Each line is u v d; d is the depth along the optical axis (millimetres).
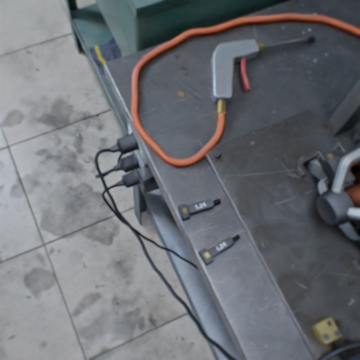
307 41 779
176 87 728
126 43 906
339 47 778
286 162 674
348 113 639
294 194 655
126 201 1554
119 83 725
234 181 657
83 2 1881
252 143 683
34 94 1698
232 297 605
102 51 1534
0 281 1429
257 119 714
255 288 611
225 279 614
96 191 1562
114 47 1528
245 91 733
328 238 632
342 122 660
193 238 633
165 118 705
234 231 641
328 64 763
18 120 1652
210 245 631
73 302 1416
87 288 1435
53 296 1420
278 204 647
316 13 805
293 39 779
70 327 1387
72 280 1442
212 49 762
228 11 848
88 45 1547
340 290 605
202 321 1237
